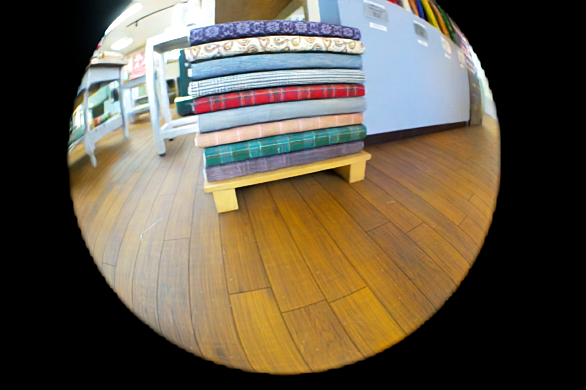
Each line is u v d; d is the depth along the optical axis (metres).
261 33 0.449
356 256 0.380
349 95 0.574
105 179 0.791
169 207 0.584
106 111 3.039
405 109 0.938
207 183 0.543
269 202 0.601
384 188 0.610
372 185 0.636
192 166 0.889
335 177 0.711
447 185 0.555
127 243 0.398
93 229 0.396
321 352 0.178
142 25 3.189
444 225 0.389
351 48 0.510
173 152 1.103
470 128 1.268
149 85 0.889
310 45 0.482
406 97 0.915
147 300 0.243
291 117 0.542
